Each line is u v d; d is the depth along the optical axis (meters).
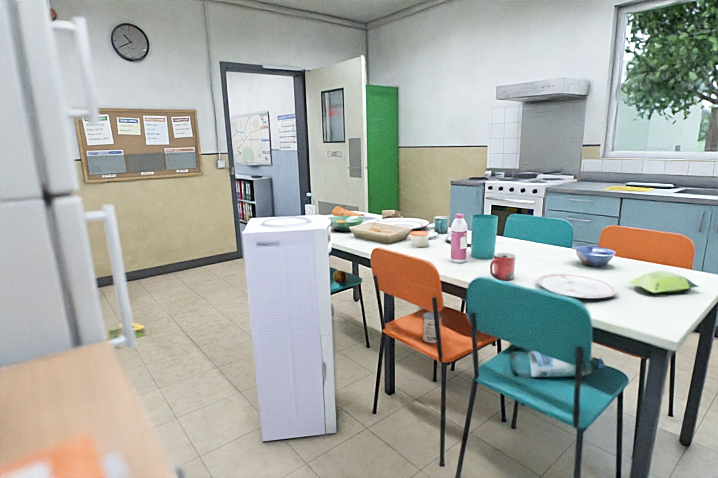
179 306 3.383
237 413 2.007
